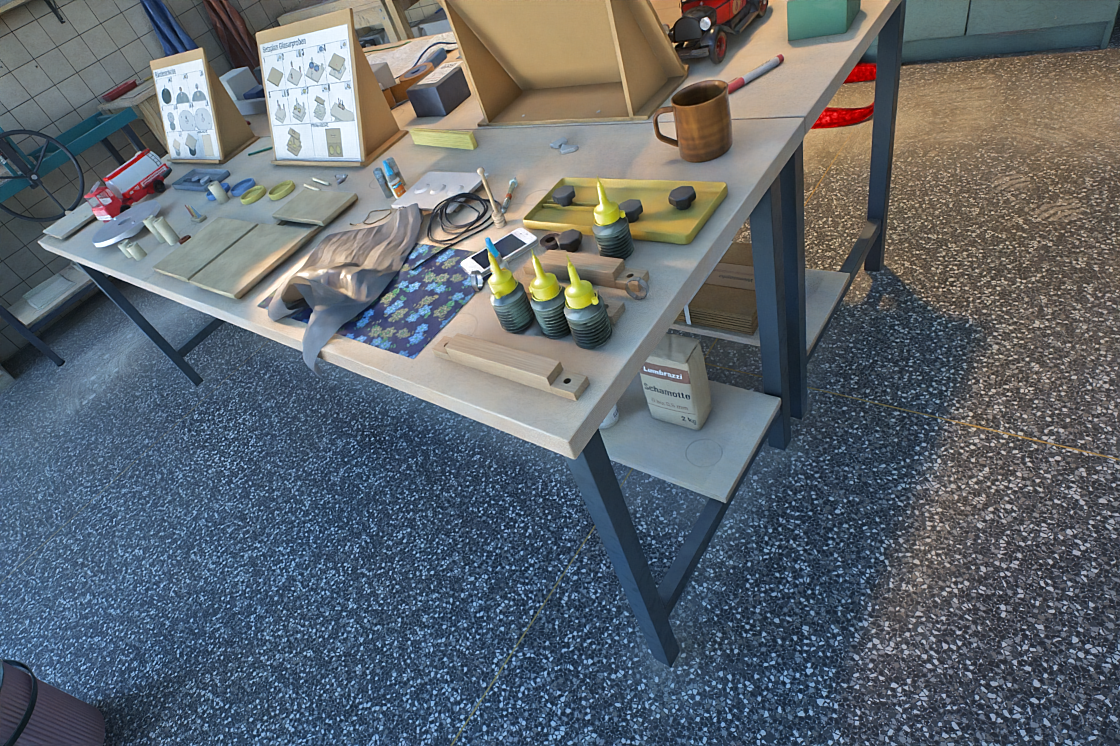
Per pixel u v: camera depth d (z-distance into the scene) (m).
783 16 1.257
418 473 1.855
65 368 3.382
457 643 1.427
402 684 1.406
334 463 2.025
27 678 1.495
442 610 1.502
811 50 1.111
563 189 1.011
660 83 1.207
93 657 1.808
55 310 3.353
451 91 1.567
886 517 1.280
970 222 1.761
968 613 1.113
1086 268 1.521
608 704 1.222
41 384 3.347
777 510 1.374
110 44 3.800
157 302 3.572
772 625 1.215
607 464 0.821
